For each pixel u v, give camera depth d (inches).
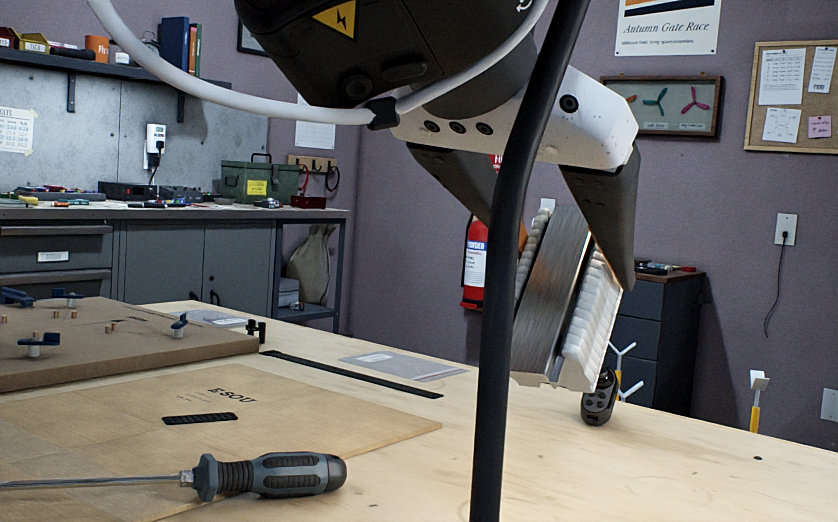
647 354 124.65
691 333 133.67
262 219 132.14
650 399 124.60
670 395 129.71
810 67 124.92
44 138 124.26
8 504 22.88
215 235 125.39
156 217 116.03
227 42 148.25
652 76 138.19
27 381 34.01
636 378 125.79
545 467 29.38
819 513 26.99
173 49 134.68
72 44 126.29
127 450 27.58
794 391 128.11
